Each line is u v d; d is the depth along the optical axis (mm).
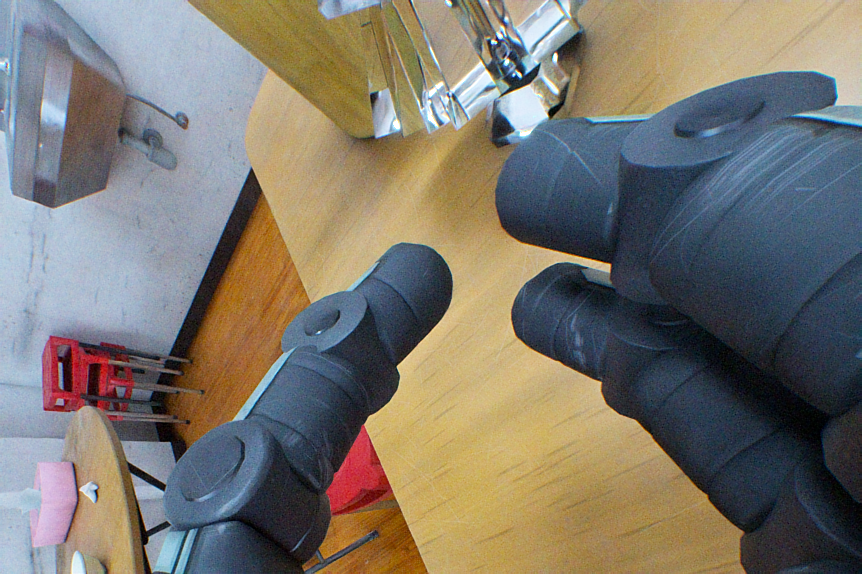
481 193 212
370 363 71
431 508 237
